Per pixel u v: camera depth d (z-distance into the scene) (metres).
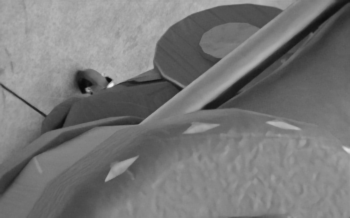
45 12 1.673
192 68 0.086
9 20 1.607
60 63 1.777
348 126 0.050
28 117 1.776
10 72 1.673
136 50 1.966
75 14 1.745
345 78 0.052
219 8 0.093
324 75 0.053
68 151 0.051
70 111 0.088
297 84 0.053
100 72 1.897
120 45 1.910
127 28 1.901
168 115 0.052
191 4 2.055
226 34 0.089
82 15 1.763
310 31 0.056
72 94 1.855
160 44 0.090
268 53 0.055
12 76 1.683
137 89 0.085
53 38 1.726
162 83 0.085
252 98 0.054
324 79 0.053
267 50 0.055
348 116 0.051
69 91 1.843
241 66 0.054
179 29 0.091
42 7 1.660
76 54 1.805
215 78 0.054
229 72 0.054
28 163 0.055
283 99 0.052
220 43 0.088
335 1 0.057
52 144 0.056
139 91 0.085
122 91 0.085
